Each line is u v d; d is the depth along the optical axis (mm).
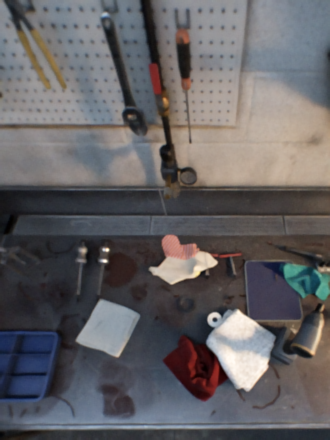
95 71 600
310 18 531
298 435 1510
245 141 805
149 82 622
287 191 987
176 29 529
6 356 851
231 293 956
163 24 521
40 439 1493
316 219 1123
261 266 1000
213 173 928
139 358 855
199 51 564
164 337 885
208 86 631
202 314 921
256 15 526
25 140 798
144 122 659
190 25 523
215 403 799
